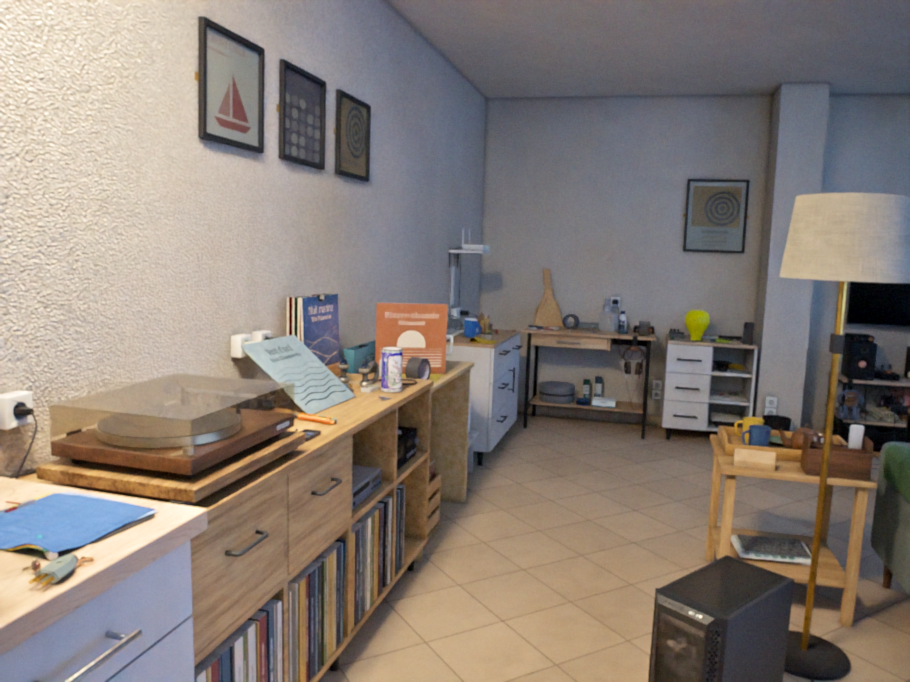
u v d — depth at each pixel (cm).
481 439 427.5
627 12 348.0
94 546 100.2
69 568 90.2
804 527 347.1
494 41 405.5
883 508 274.1
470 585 276.9
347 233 317.7
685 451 479.9
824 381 517.7
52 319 160.6
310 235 283.0
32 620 82.5
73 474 140.7
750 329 488.8
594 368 559.9
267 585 163.8
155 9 186.5
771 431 295.4
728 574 195.7
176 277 203.3
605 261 548.8
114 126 175.4
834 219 202.5
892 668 225.1
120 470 142.7
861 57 403.8
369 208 340.6
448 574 285.8
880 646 238.4
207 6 208.2
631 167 536.3
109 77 172.5
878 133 490.8
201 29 204.4
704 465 448.5
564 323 535.1
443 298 475.4
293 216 268.4
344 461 203.4
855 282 494.4
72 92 161.6
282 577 170.8
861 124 493.0
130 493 144.5
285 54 254.3
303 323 260.0
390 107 358.7
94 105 168.4
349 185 316.4
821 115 467.0
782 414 493.9
